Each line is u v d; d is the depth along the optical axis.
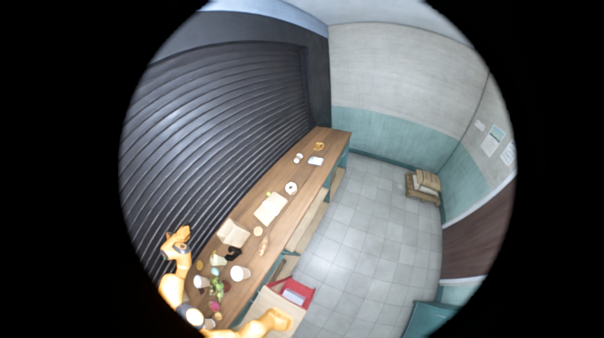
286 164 1.255
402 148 2.008
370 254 1.226
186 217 0.530
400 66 1.067
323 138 1.573
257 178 1.232
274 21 0.478
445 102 0.981
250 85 0.768
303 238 1.396
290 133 1.532
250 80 0.743
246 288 0.439
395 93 1.417
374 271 1.052
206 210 0.703
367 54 1.178
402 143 1.941
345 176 2.241
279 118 1.251
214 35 0.244
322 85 1.625
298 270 1.169
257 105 0.928
